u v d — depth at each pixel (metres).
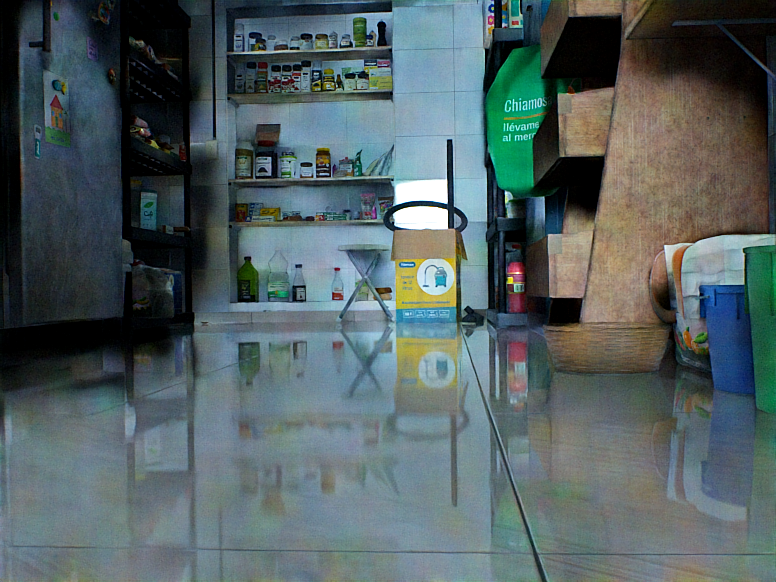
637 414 1.114
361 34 4.571
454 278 4.091
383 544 0.563
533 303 3.229
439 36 4.474
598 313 1.958
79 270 2.449
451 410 1.181
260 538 0.580
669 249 1.637
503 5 3.629
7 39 2.129
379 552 0.546
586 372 1.632
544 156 2.273
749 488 0.701
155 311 3.726
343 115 4.708
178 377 1.683
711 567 0.505
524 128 2.675
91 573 0.510
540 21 2.849
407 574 0.503
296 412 1.182
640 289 1.950
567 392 1.358
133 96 4.515
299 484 0.741
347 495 0.699
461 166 4.469
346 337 3.011
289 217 4.557
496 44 3.523
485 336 2.958
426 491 0.710
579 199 2.561
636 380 1.515
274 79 4.646
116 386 1.534
